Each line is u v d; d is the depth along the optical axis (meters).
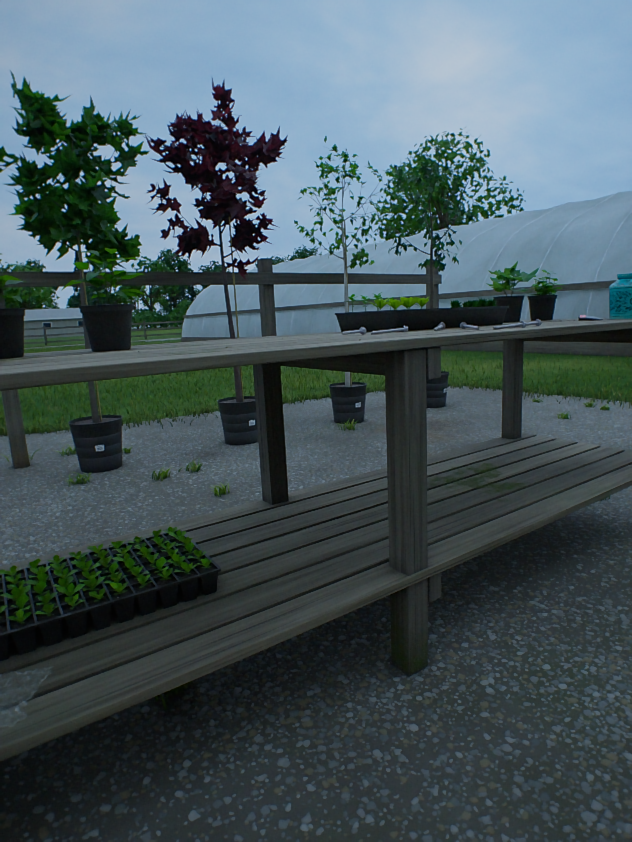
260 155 3.387
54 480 2.962
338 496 1.714
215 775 0.973
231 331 3.549
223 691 1.201
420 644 1.229
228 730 1.083
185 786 0.951
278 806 0.904
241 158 3.438
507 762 0.970
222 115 3.026
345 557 1.277
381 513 1.550
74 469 3.178
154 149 3.107
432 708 1.119
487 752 0.996
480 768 0.961
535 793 0.902
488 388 5.687
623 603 1.475
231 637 0.971
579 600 1.504
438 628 1.407
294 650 1.343
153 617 1.049
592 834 0.821
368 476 1.912
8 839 0.853
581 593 1.540
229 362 0.850
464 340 1.166
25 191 2.793
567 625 1.388
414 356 1.094
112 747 1.048
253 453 3.369
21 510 2.485
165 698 1.185
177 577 1.106
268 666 1.284
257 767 0.988
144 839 0.850
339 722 1.093
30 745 0.747
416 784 0.935
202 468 3.075
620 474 1.795
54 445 3.868
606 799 0.881
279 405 1.631
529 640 1.334
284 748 1.031
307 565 1.250
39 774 0.985
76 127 2.896
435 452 3.189
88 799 0.928
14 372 0.680
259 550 1.338
